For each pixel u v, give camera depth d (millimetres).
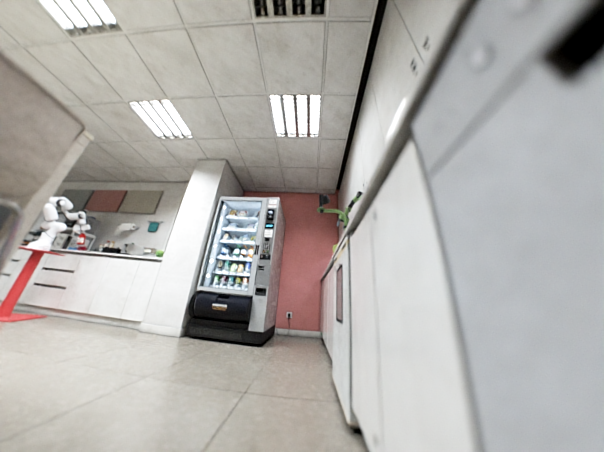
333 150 2612
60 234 2594
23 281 1848
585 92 113
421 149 323
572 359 115
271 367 1336
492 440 162
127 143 2649
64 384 770
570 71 133
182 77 1771
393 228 442
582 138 115
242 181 3455
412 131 391
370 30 1363
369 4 1228
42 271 2300
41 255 1996
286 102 2022
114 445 503
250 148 2672
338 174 3093
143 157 2943
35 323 1677
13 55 1567
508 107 168
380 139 1302
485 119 194
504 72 170
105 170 3320
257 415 741
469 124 215
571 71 133
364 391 559
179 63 1651
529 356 141
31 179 480
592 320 107
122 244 3074
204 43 1502
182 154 2838
